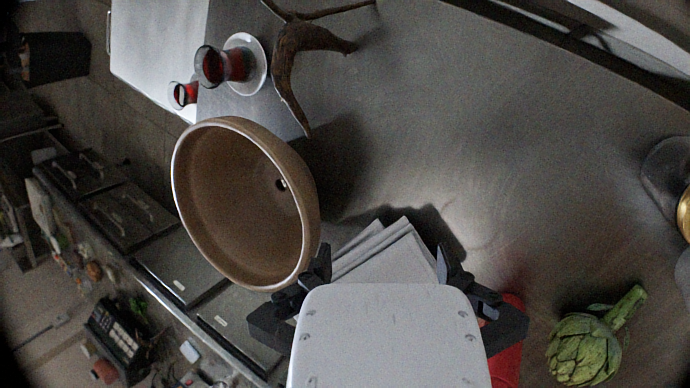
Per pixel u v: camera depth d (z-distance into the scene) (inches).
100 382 74.81
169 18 30.06
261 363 57.53
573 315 16.86
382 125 19.08
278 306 8.41
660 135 13.11
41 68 83.72
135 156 100.39
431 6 15.86
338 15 18.14
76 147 120.43
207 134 20.50
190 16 28.76
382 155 19.70
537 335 18.81
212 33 22.62
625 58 36.50
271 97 22.05
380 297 7.51
